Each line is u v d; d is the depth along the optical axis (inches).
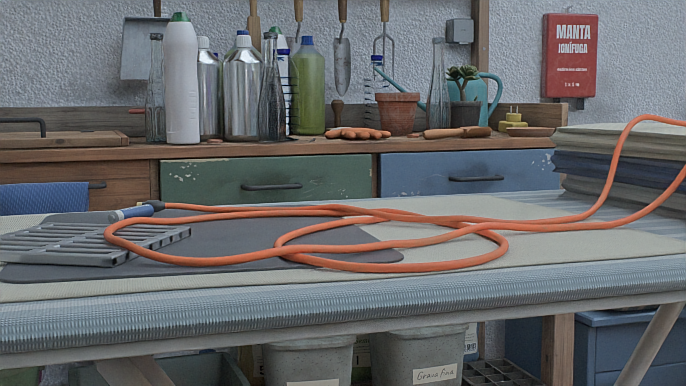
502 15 92.18
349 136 69.45
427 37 89.76
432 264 17.55
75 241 19.92
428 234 22.49
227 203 64.51
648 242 20.93
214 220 24.68
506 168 71.73
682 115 101.14
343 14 82.41
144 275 17.23
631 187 27.48
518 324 90.73
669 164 25.14
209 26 82.47
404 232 22.85
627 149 27.14
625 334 79.49
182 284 16.58
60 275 17.19
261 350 80.00
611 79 97.44
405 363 72.84
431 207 27.82
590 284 17.67
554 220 23.79
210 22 82.44
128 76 77.64
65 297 15.66
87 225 22.34
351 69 87.46
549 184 73.22
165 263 18.35
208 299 15.58
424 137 70.85
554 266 18.36
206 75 69.15
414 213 24.45
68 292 15.96
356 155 67.36
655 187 26.46
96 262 17.94
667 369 81.49
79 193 59.38
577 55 94.01
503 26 92.42
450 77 84.03
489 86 92.68
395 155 68.41
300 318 15.74
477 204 28.41
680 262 18.71
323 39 86.21
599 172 28.79
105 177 62.01
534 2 93.28
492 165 71.28
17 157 59.48
